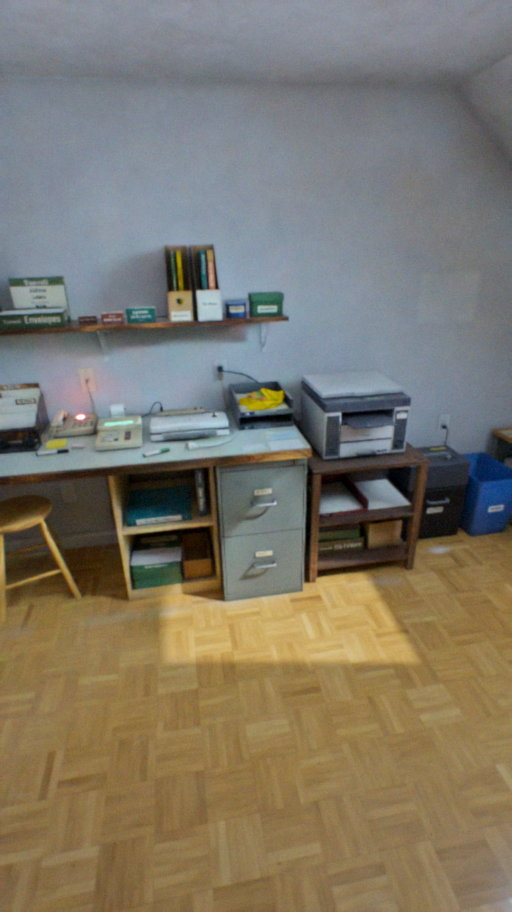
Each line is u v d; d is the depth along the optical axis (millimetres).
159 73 1757
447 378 2562
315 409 2146
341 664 1827
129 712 1661
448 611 2075
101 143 1867
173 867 1241
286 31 1442
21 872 1239
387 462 2071
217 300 1959
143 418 2276
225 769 1470
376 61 1699
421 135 2048
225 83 1855
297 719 1620
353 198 2107
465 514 2597
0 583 2029
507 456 2792
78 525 2553
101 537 2593
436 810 1349
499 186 2192
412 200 2153
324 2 1277
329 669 1807
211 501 2073
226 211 2042
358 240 2185
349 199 2106
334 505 2260
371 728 1583
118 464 1793
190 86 1840
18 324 1887
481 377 2595
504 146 2103
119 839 1303
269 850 1270
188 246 2074
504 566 2351
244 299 2209
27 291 1975
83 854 1273
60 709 1678
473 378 2589
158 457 1844
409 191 2134
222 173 1981
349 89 1933
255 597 2183
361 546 2353
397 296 2326
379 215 2155
